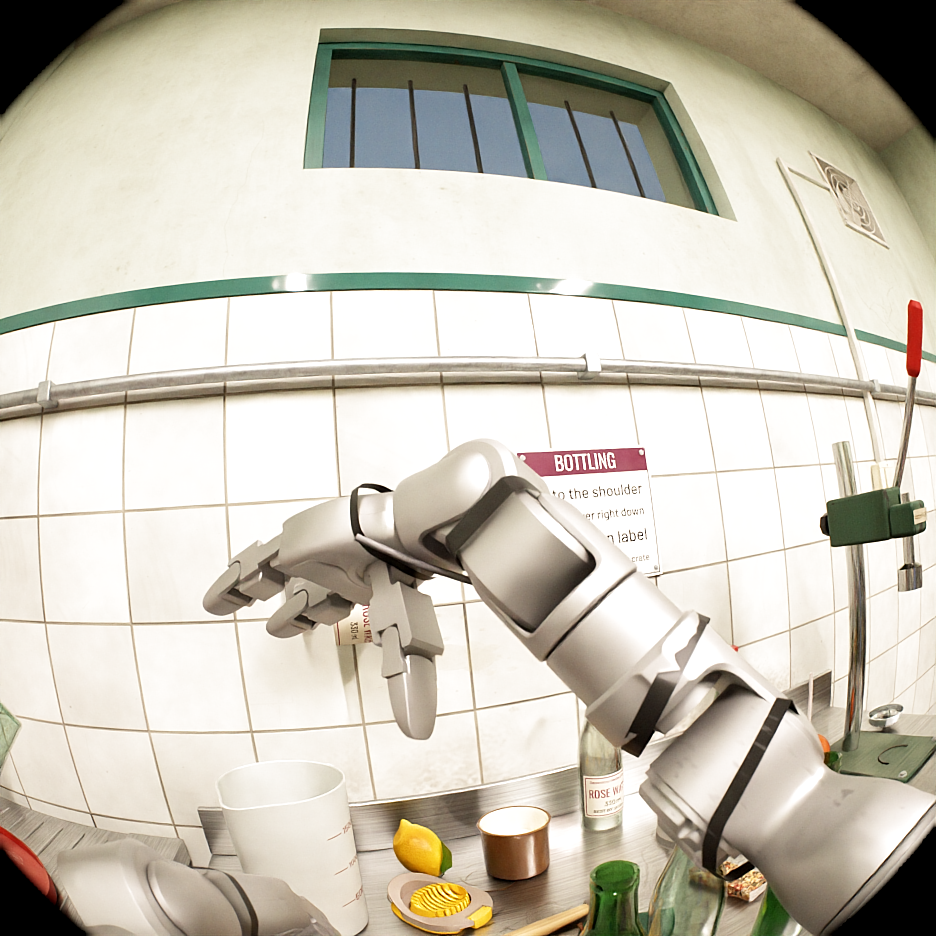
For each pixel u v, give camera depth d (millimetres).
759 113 1188
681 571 824
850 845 100
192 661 639
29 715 550
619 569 223
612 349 859
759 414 919
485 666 729
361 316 770
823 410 974
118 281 694
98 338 670
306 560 300
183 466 678
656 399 864
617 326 870
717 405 895
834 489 948
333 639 689
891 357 1104
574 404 825
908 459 1055
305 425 726
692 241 964
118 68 740
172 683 627
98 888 94
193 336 707
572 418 820
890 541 985
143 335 689
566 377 830
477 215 852
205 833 578
